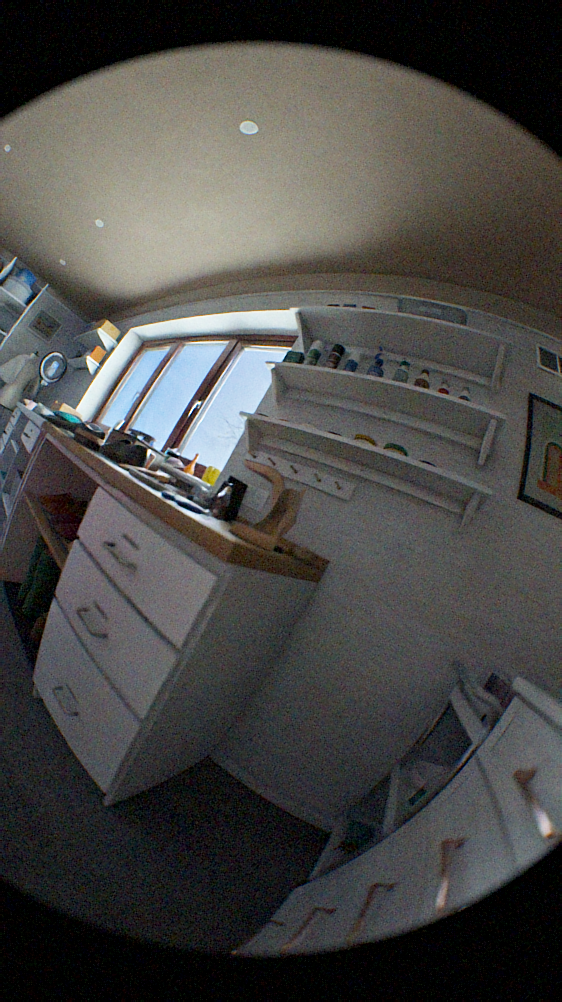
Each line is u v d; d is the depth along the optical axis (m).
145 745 0.443
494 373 0.736
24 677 0.695
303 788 0.665
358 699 0.735
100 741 0.449
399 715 0.656
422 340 0.876
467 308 0.930
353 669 0.780
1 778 0.252
